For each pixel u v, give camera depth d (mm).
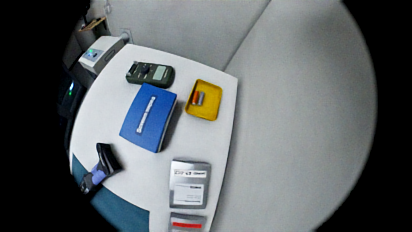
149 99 207
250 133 244
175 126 257
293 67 158
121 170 137
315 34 94
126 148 173
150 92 215
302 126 112
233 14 459
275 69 220
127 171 145
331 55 68
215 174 234
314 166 65
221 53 773
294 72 154
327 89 79
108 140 152
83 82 564
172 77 316
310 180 58
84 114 119
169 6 419
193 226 111
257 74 308
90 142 107
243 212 117
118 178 119
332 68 69
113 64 236
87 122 121
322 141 70
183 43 729
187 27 588
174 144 235
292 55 164
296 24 145
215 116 291
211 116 304
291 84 158
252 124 250
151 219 92
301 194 56
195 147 252
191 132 266
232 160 270
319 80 95
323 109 82
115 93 211
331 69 71
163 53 346
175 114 271
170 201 139
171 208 141
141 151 190
